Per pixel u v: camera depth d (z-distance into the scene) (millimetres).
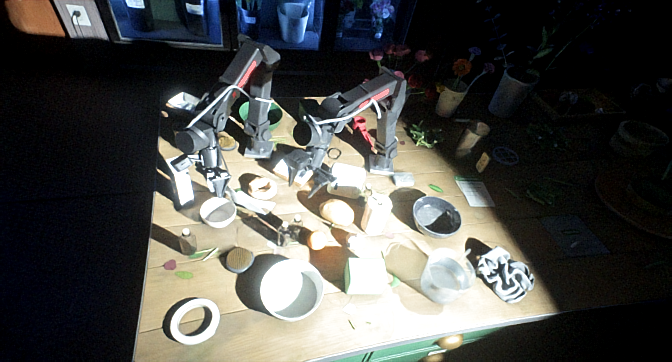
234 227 1190
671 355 2193
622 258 1372
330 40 3165
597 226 1457
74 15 2678
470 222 1366
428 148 1614
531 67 4109
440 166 1547
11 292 1866
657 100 2161
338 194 1328
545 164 1662
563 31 4904
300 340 995
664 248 1437
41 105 2658
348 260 1087
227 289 1055
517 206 1461
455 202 1421
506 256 1247
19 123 2526
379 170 1447
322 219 1265
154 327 970
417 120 1740
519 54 4417
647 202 1473
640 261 1377
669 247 1443
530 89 1739
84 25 2735
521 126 1833
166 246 1115
